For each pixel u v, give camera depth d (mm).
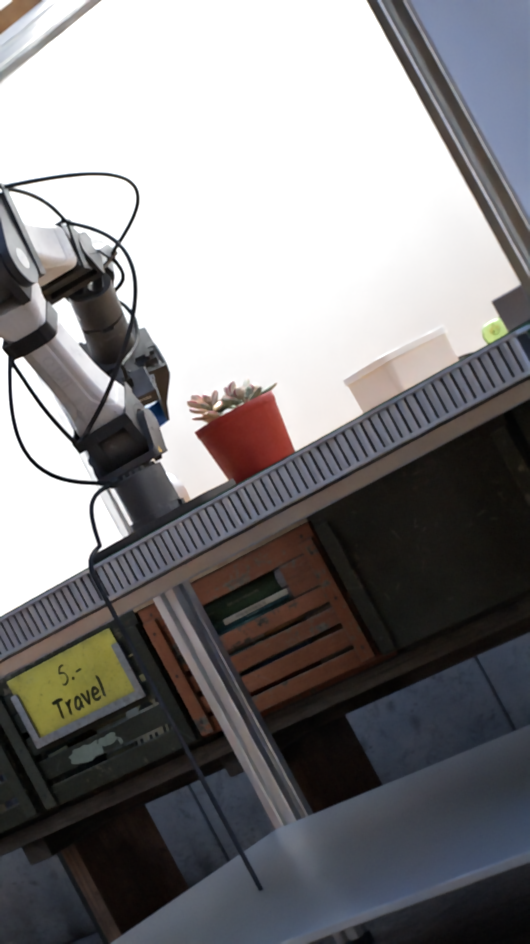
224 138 3831
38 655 2985
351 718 5474
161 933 3570
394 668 4209
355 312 3774
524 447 3868
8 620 2947
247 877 3684
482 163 2406
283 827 4067
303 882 3332
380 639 4131
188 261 3943
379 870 3091
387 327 3745
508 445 3867
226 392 3020
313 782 4605
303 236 3793
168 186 3925
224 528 2702
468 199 3595
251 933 3130
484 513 3940
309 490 2611
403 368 3244
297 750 4610
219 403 3007
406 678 4480
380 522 4072
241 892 3556
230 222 3870
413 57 2425
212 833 5824
